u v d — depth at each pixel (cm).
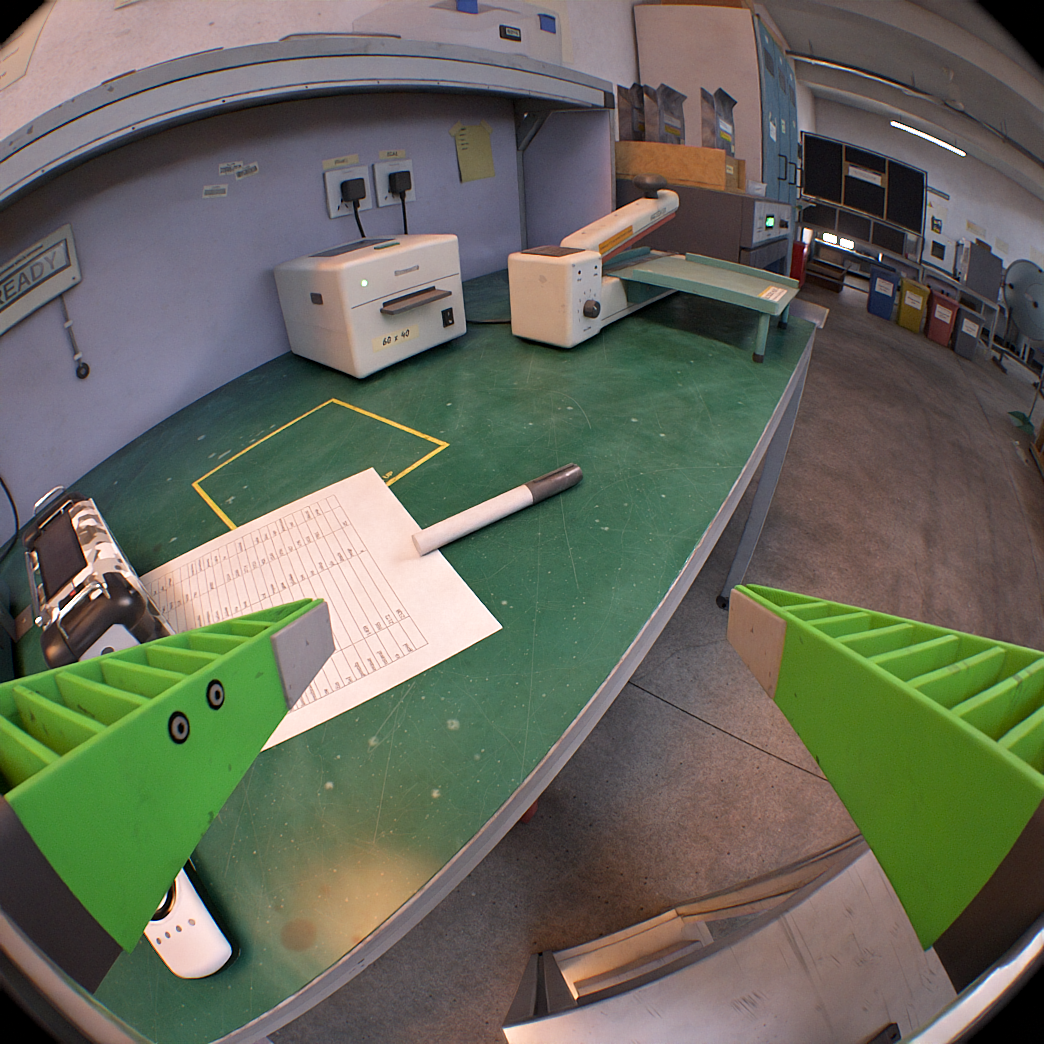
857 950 11.6
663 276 58.9
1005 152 139.7
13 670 23.6
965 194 329.4
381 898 16.6
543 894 73.5
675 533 34.0
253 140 46.5
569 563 32.4
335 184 60.9
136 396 51.6
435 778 21.6
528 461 41.6
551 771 25.1
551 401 49.7
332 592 31.3
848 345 289.8
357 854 18.3
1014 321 283.7
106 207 34.5
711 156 74.3
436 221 81.4
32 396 36.9
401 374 57.6
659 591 30.1
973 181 298.7
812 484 164.0
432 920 69.2
